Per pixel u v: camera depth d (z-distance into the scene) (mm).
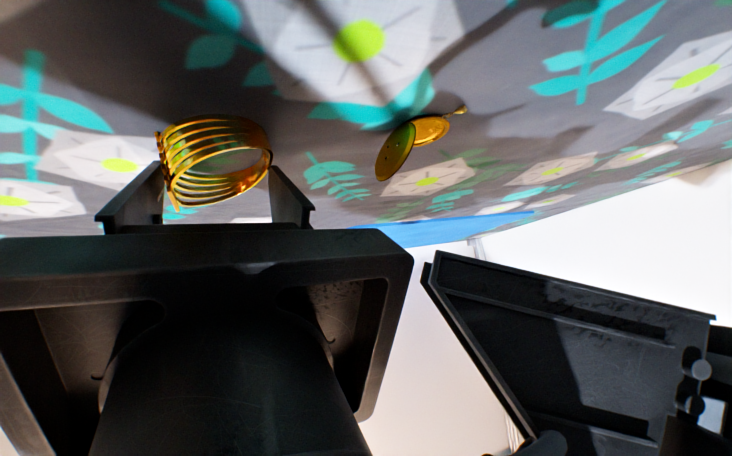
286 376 52
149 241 63
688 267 371
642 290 434
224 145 111
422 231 494
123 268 52
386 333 88
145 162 141
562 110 151
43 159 119
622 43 101
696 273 362
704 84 136
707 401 63
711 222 342
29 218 180
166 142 113
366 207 300
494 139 179
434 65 106
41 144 109
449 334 752
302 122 132
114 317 66
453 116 145
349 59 98
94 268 50
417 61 103
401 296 84
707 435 56
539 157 223
